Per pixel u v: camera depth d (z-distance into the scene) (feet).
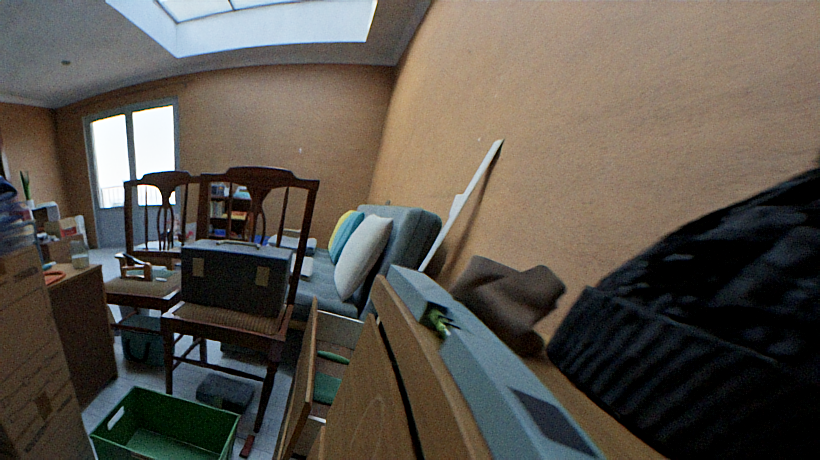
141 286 3.840
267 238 9.848
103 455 3.032
